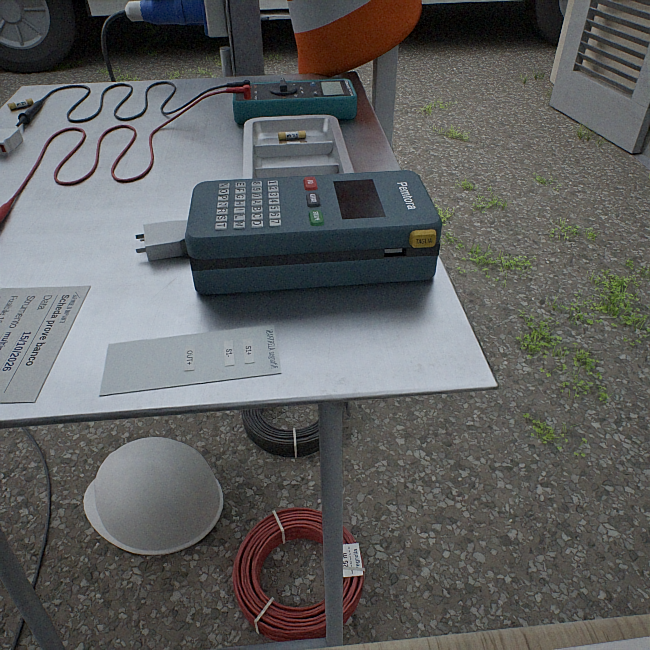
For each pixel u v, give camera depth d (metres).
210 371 0.455
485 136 2.570
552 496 1.159
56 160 0.768
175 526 1.045
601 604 0.994
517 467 1.214
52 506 1.155
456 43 3.752
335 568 0.641
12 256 0.589
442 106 2.854
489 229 1.956
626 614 0.981
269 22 4.269
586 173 2.272
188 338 0.486
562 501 1.150
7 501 1.169
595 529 1.102
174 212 0.654
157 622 0.982
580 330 1.548
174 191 0.694
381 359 0.464
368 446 1.262
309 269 0.522
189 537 1.077
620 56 2.506
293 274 0.524
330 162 0.742
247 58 1.169
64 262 0.579
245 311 0.514
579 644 0.205
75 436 1.295
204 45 3.806
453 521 1.120
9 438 1.294
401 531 1.105
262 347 0.476
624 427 1.292
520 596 1.007
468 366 0.456
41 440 1.288
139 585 1.032
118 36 4.019
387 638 0.957
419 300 0.522
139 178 0.723
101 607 1.003
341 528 0.609
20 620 0.984
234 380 0.448
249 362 0.461
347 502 1.155
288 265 0.519
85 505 1.154
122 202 0.675
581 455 1.235
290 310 0.514
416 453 1.245
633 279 1.723
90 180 0.720
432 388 0.439
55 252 0.593
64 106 0.928
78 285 0.548
